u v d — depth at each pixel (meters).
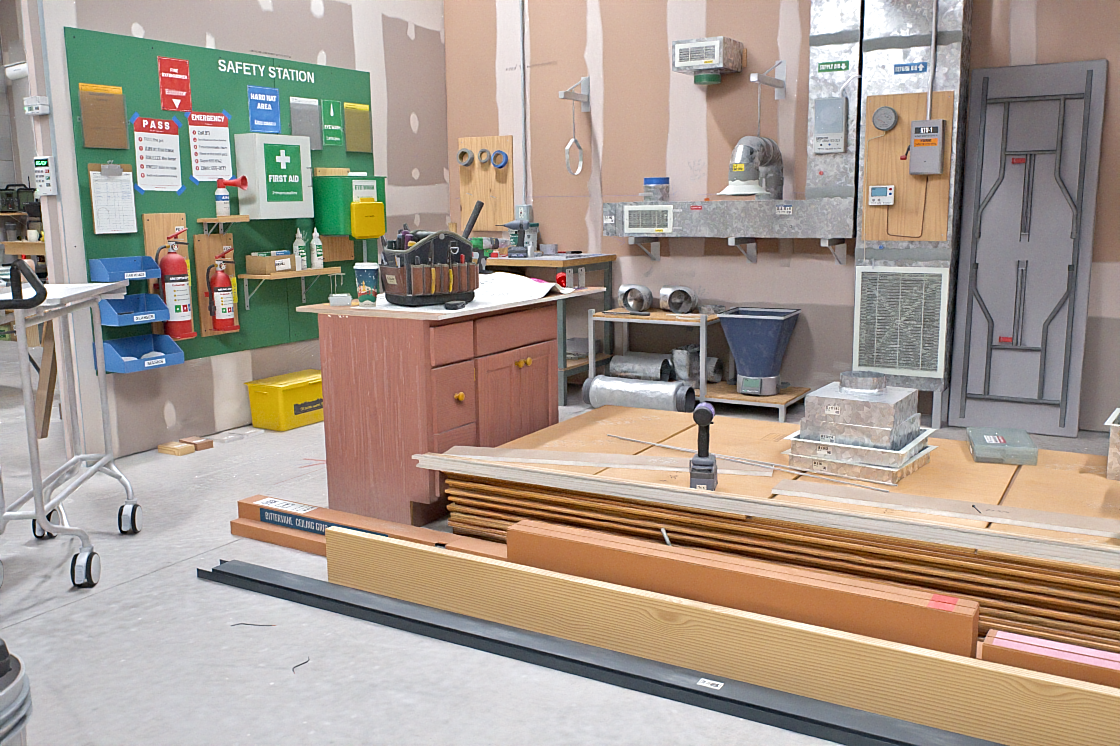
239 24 5.250
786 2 5.550
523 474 3.244
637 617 2.624
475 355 3.801
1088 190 4.863
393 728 2.322
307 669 2.622
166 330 4.895
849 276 5.606
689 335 6.155
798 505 2.810
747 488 3.148
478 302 3.908
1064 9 4.883
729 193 5.162
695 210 5.703
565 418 5.590
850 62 5.155
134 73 4.727
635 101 6.098
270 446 5.038
